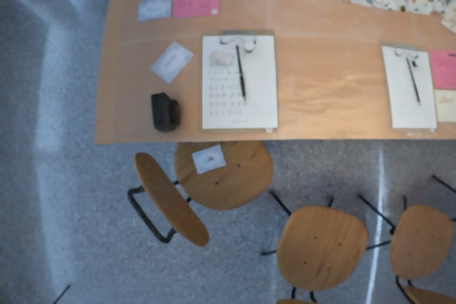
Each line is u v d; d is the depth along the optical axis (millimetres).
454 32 861
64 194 1624
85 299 1624
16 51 1624
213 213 1624
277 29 864
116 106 864
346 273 1123
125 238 1624
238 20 864
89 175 1624
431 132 864
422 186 1624
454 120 863
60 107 1624
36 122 1624
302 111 864
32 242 1624
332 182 1624
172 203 933
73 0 1624
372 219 1624
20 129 1624
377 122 864
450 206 1624
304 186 1624
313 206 1130
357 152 1624
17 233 1624
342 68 864
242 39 849
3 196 1624
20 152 1624
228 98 858
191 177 1195
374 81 864
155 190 879
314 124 864
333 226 1125
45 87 1624
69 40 1624
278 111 864
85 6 1624
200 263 1624
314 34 864
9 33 1624
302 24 864
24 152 1624
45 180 1624
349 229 1124
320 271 1124
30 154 1624
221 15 864
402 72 858
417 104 858
